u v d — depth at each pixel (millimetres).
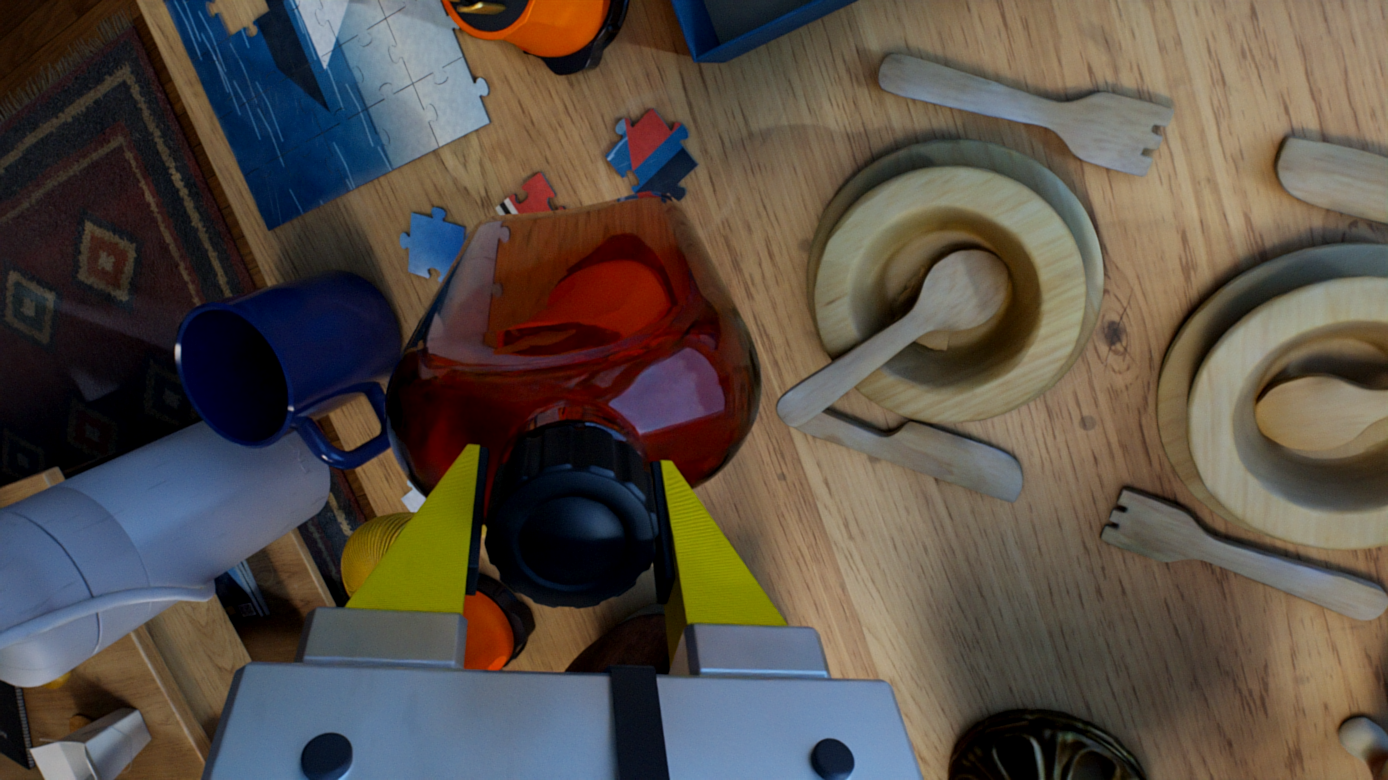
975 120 379
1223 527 398
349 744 107
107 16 1473
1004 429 419
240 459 531
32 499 450
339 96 486
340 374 478
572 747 115
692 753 118
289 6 479
